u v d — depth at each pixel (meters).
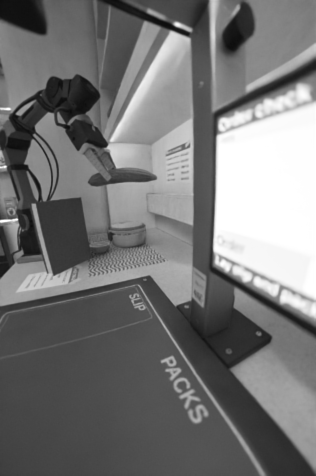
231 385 0.170
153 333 0.251
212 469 0.106
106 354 0.215
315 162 0.078
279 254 0.107
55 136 0.729
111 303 0.324
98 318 0.283
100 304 0.321
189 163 0.609
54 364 0.195
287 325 0.262
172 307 0.310
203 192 0.191
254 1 0.170
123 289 0.371
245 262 0.135
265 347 0.227
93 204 0.887
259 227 0.118
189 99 0.420
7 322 0.261
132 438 0.126
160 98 0.413
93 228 0.918
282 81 0.083
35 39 0.589
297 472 0.103
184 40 0.223
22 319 0.271
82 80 0.335
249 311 0.305
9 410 0.140
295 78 0.076
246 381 0.182
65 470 0.107
